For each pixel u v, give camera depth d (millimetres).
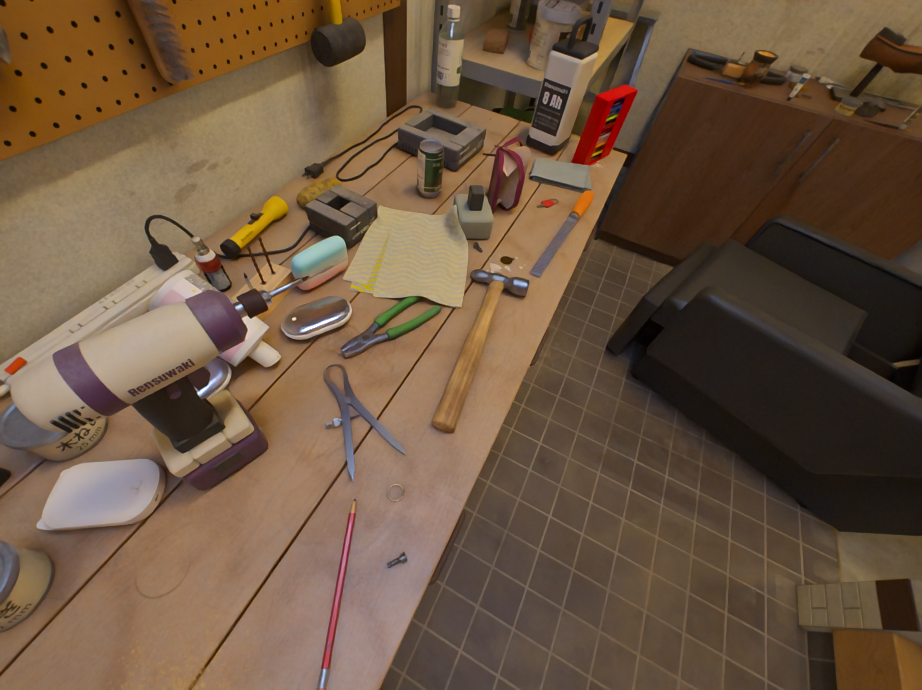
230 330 312
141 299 554
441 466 469
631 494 1328
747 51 1631
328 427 481
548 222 783
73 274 520
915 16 1374
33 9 373
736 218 1732
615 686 1022
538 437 1425
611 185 888
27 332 502
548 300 652
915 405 927
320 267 593
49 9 383
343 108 848
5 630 347
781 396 1125
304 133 779
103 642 349
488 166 892
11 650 340
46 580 364
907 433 945
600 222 2262
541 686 1010
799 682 1060
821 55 1542
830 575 1229
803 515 1336
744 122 1485
